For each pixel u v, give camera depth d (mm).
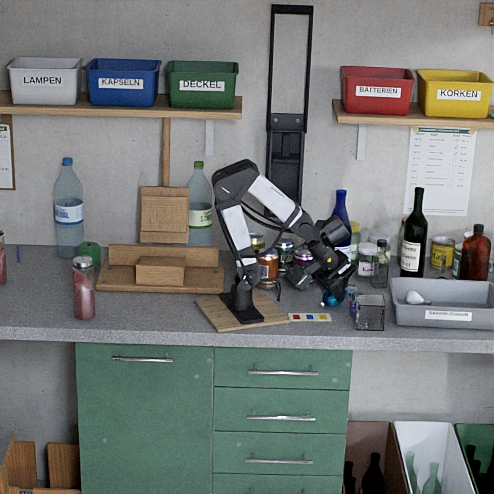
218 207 2798
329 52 3169
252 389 2946
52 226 3376
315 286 3156
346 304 3041
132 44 3156
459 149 3286
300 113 3241
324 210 3362
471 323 2901
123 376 2928
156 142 3273
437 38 3154
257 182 2797
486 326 2902
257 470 3048
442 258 3269
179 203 3164
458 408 3641
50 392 3607
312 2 3112
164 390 2946
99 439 3006
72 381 3591
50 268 3214
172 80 3000
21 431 3666
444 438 3537
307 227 2850
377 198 3347
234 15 3125
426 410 3643
